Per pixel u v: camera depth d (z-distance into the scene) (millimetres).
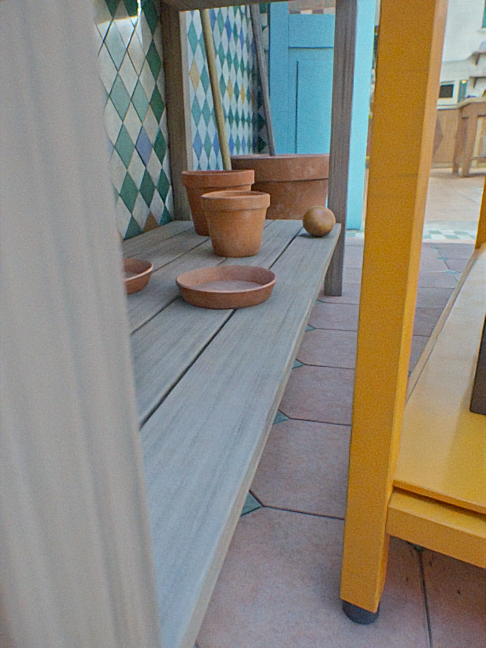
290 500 570
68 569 94
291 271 792
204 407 385
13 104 71
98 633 108
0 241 71
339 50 1127
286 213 1553
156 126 1228
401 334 321
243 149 2079
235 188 1064
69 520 93
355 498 380
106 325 102
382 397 342
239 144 2007
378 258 313
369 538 386
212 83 1344
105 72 979
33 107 76
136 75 1107
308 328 1101
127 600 121
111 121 1014
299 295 665
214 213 869
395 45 271
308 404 780
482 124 7062
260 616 431
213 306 613
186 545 252
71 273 88
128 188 1106
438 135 7255
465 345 616
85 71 88
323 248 961
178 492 291
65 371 89
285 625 422
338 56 1131
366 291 324
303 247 975
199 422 364
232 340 517
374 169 297
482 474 378
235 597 449
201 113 1544
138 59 1111
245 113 2068
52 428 86
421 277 1494
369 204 305
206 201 868
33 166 76
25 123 74
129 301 657
